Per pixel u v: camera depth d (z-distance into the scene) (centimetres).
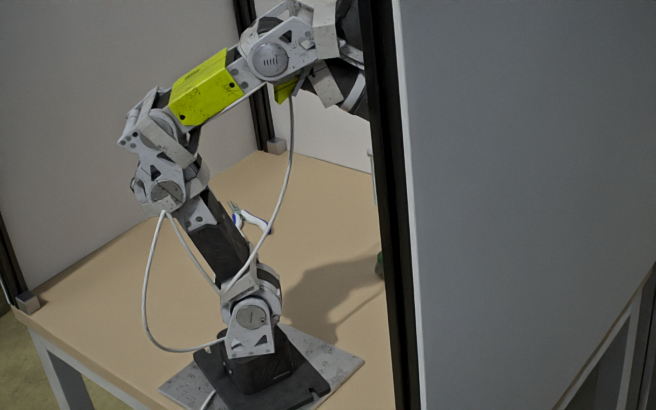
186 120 87.9
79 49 132.1
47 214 135.3
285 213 148.8
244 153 169.7
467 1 58.9
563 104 77.6
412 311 65.6
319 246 138.1
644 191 107.7
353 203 149.0
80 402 143.4
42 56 126.9
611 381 133.5
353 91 88.0
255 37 84.3
